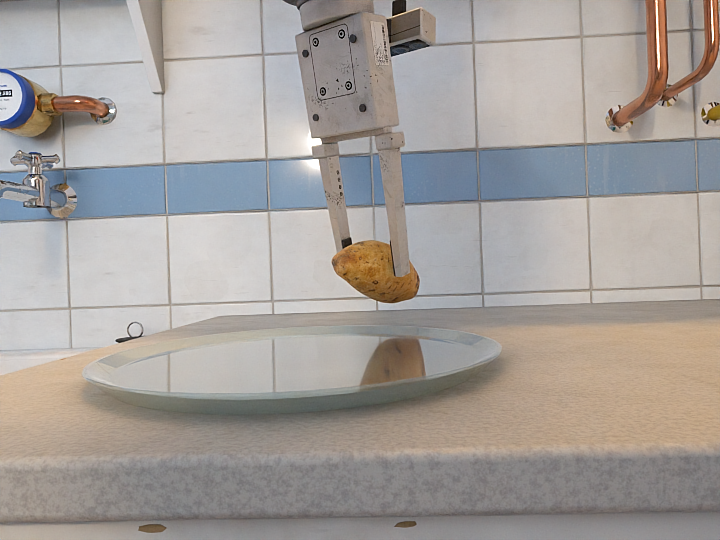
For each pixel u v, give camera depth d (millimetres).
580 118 724
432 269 733
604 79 722
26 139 760
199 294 748
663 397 212
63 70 757
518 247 728
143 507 164
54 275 758
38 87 713
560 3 725
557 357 311
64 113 757
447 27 732
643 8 719
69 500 165
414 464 160
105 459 166
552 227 725
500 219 729
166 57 750
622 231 721
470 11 731
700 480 156
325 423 193
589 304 699
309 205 741
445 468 159
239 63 746
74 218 759
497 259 729
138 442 179
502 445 162
